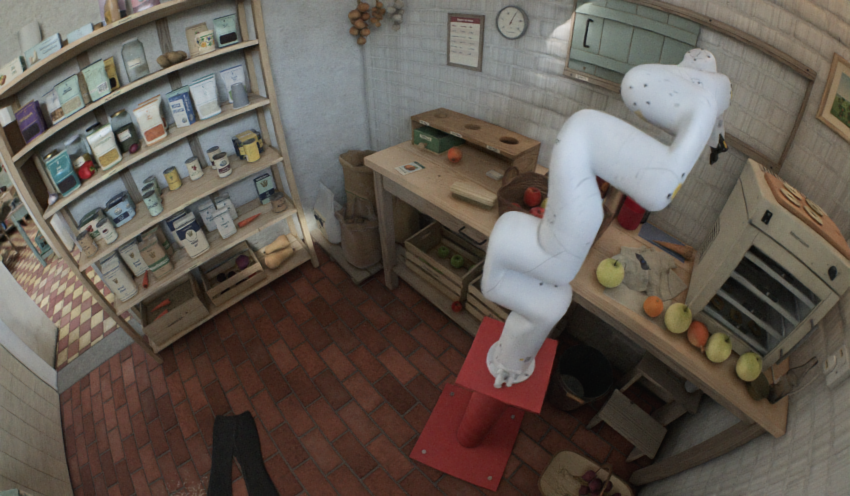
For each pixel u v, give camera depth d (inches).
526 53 42.41
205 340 63.54
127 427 43.70
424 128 55.84
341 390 57.15
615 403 44.76
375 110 79.74
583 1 30.37
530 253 17.80
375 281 78.34
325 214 79.75
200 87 42.37
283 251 75.89
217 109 46.24
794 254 14.41
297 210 68.52
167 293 62.09
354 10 57.68
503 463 45.74
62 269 79.31
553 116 45.16
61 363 50.12
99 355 55.39
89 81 26.33
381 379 59.18
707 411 34.91
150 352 53.77
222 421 49.48
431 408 54.65
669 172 10.81
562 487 40.71
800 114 15.23
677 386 37.52
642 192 12.08
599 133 13.20
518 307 21.21
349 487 43.25
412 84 64.77
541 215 35.82
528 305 20.67
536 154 46.31
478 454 47.31
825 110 12.03
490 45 46.23
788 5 9.99
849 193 12.23
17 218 61.15
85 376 49.74
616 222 39.83
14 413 22.15
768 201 15.50
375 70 71.14
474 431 40.52
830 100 10.86
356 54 70.11
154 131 39.30
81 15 22.24
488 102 53.21
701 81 12.67
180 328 58.95
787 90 15.79
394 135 79.07
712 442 24.62
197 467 41.67
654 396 51.49
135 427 44.30
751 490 13.75
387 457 47.62
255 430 49.21
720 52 20.99
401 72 65.30
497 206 42.10
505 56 45.38
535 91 45.13
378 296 74.83
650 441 38.30
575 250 15.99
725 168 27.46
